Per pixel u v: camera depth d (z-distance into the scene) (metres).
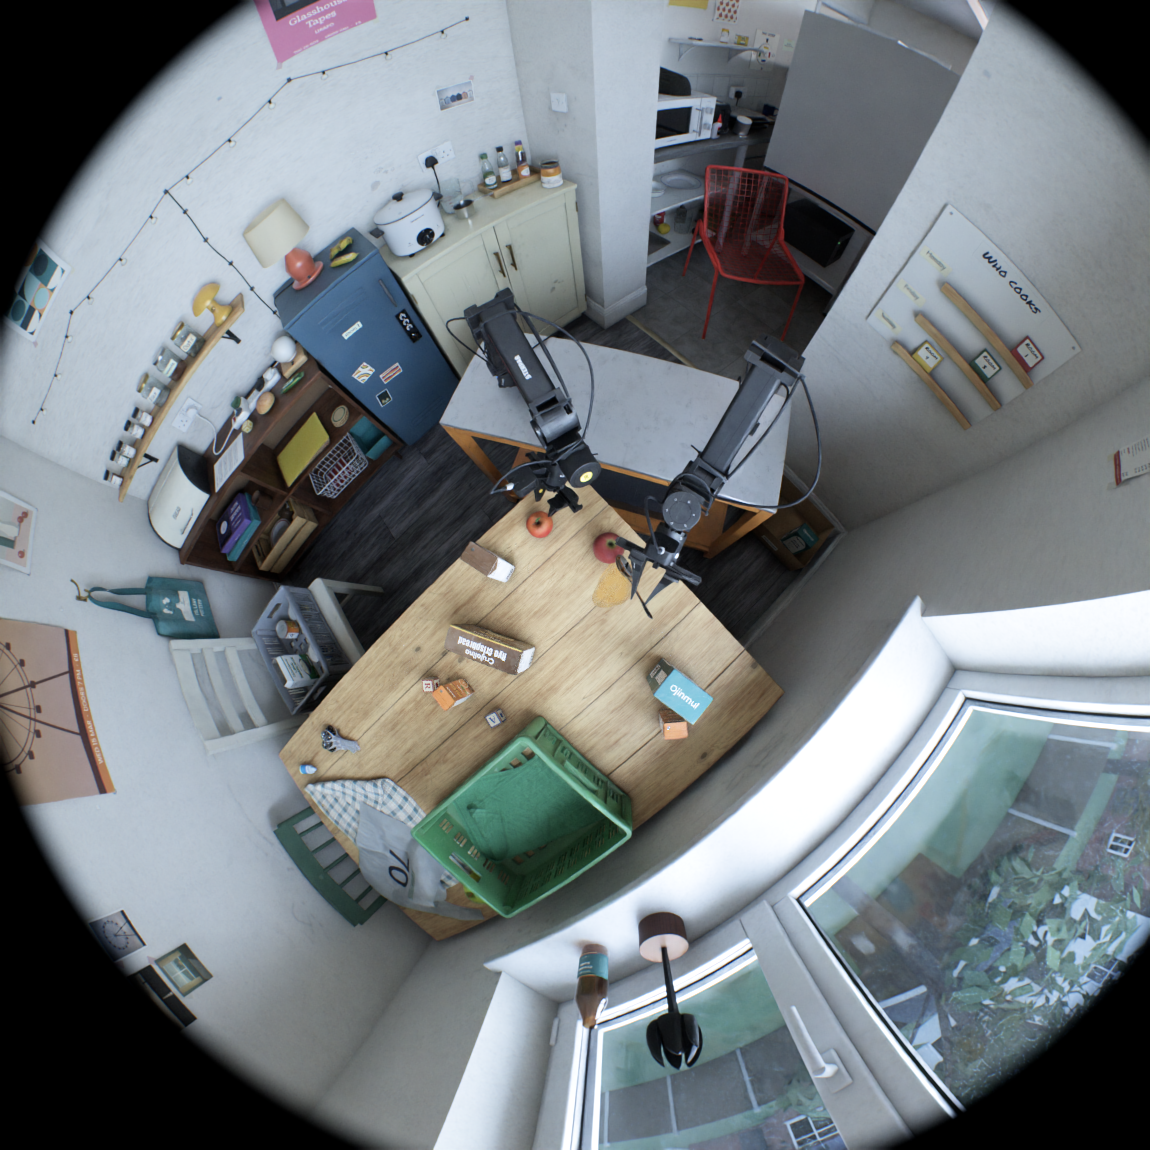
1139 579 0.146
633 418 0.932
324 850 0.698
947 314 0.544
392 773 0.748
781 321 1.910
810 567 1.524
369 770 0.745
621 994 0.376
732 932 0.421
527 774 0.750
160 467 0.722
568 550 0.871
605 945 0.466
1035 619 0.332
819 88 0.690
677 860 0.516
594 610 0.844
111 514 0.479
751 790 0.561
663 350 1.840
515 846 0.705
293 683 0.903
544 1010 0.374
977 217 0.318
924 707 0.566
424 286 1.039
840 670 0.732
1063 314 0.288
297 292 0.752
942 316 0.559
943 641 0.576
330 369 0.988
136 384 0.448
